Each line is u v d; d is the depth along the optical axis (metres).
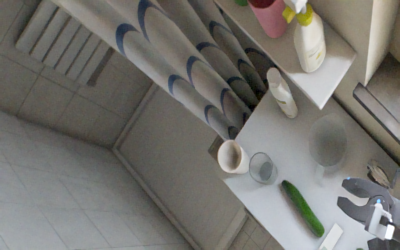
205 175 1.800
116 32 0.597
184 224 1.783
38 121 1.293
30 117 1.248
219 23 0.804
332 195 0.974
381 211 0.473
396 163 1.019
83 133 1.553
